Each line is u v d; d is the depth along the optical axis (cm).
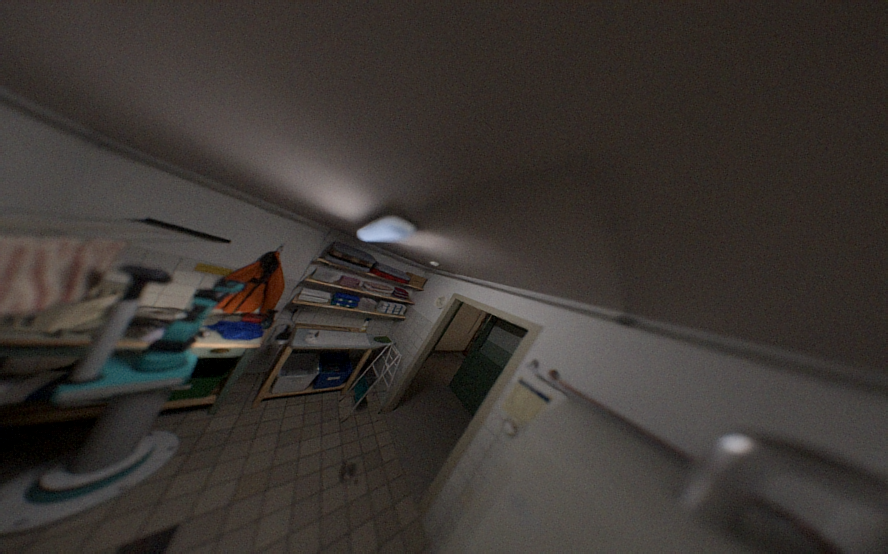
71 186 105.2
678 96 12.0
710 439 47.1
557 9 10.3
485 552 47.8
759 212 17.9
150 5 18.3
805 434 53.9
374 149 29.2
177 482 102.2
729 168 15.1
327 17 14.3
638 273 41.2
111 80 36.6
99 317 113.6
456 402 261.6
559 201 26.3
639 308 73.5
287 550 92.7
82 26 24.5
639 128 14.5
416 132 22.7
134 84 35.0
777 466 39.3
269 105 27.4
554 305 120.1
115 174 112.3
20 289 54.4
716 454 44.6
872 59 8.7
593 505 39.0
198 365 158.2
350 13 13.6
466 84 15.6
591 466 47.0
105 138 106.7
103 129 87.7
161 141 71.9
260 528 96.5
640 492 44.0
